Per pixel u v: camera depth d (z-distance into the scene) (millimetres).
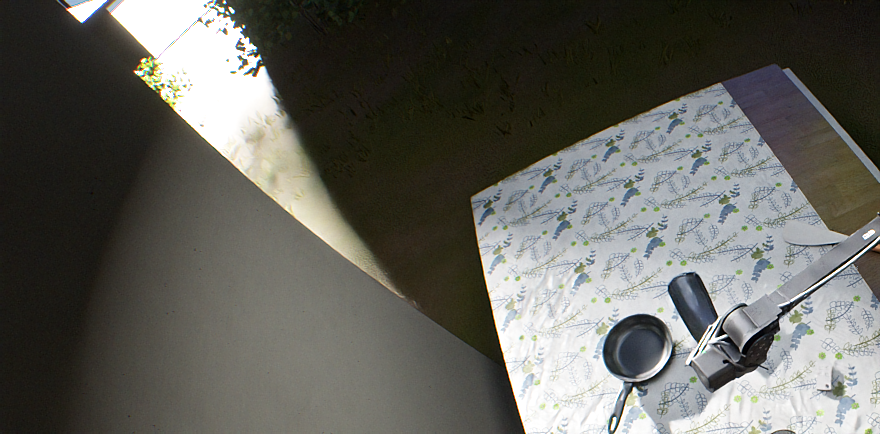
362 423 995
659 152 1656
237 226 719
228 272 667
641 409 1301
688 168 1621
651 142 1678
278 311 811
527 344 1381
